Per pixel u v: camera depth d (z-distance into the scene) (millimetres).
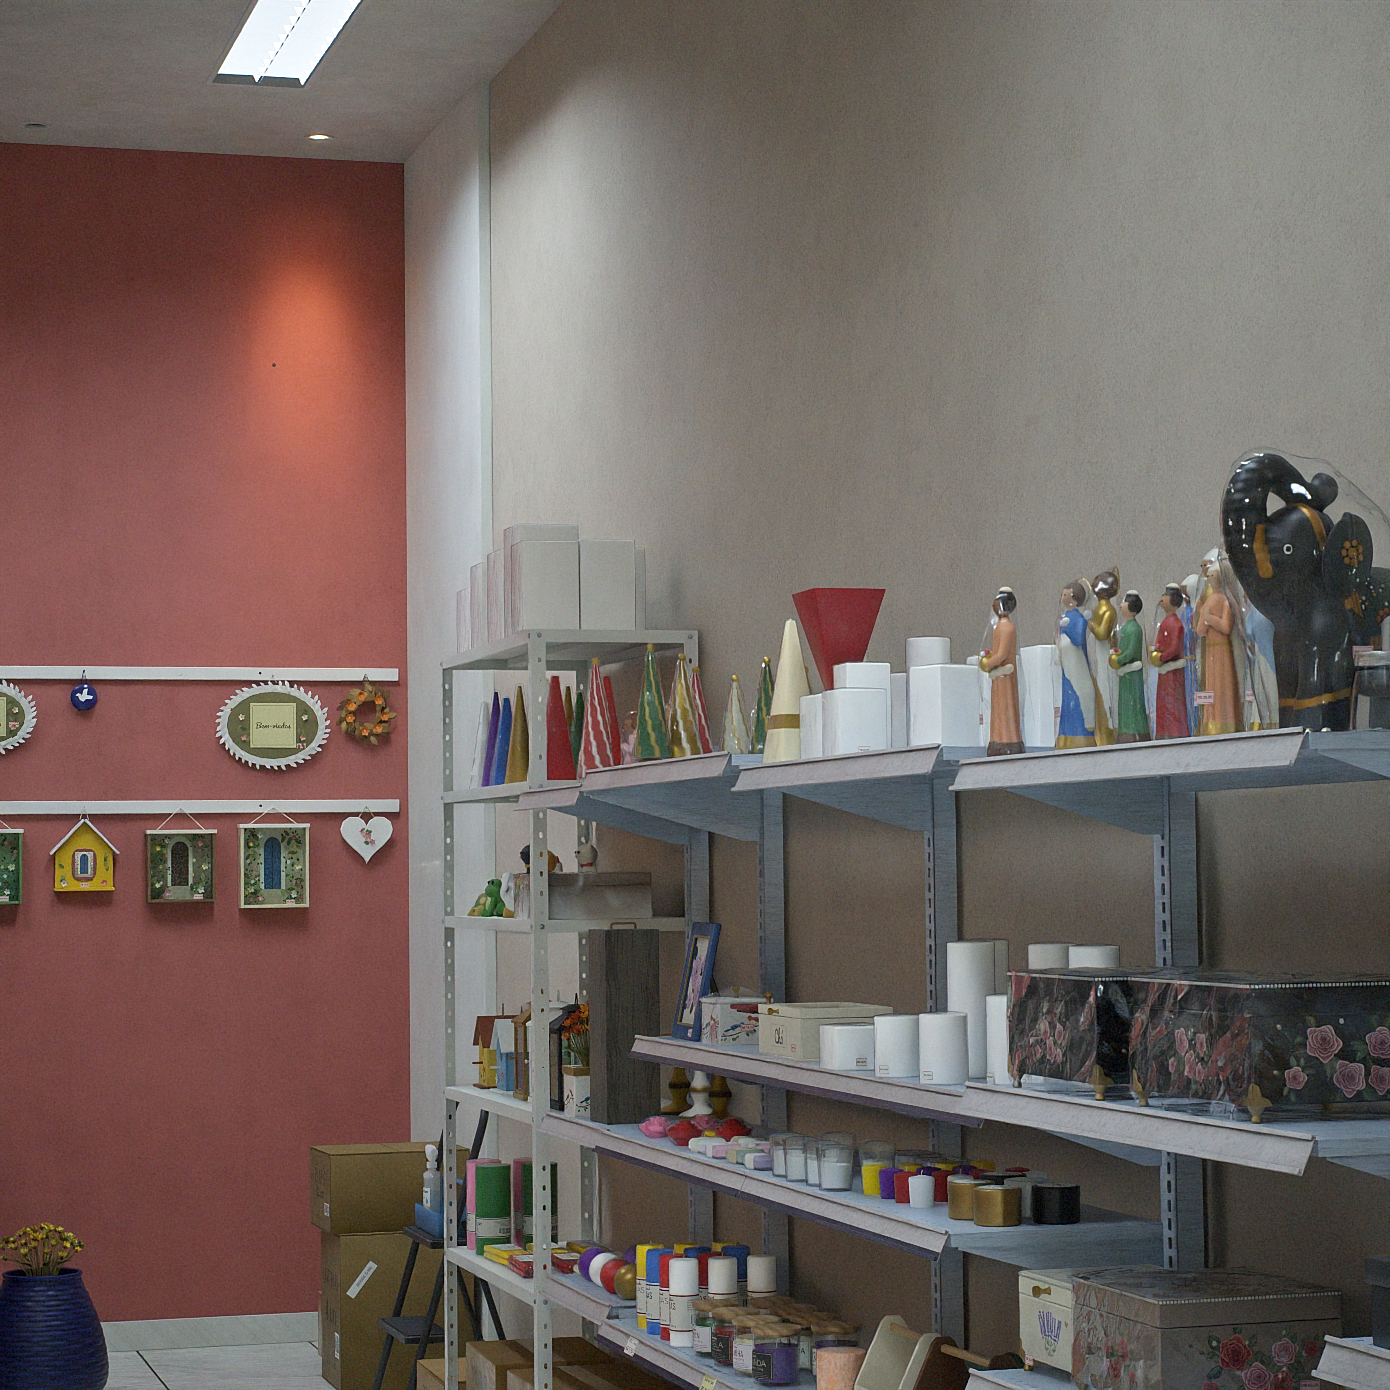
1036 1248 4299
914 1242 4353
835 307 5868
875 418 5655
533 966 6547
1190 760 3580
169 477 9376
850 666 4856
